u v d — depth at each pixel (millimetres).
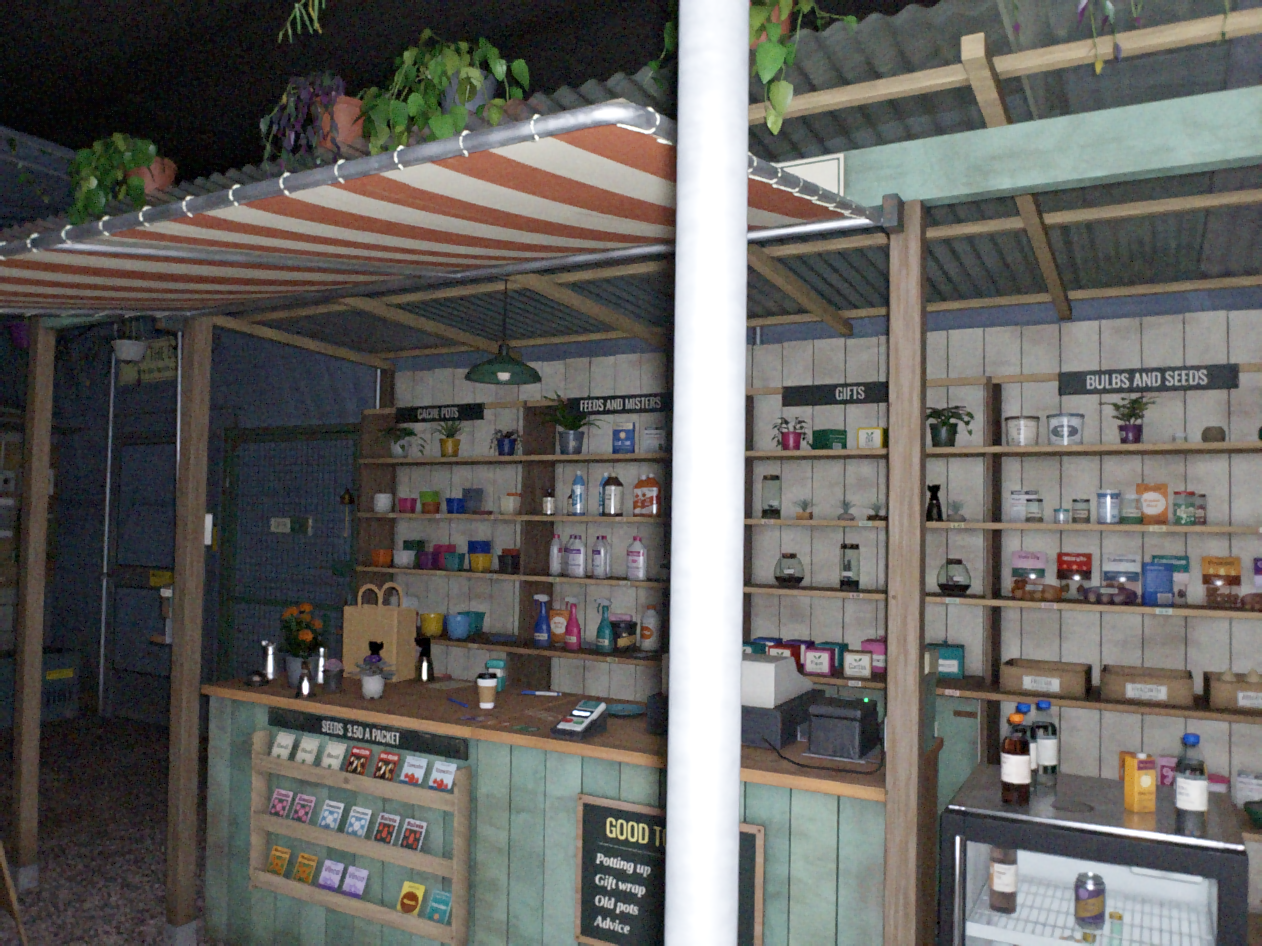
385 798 2961
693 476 625
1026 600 3720
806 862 2306
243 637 6322
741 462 634
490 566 5019
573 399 4713
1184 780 1998
